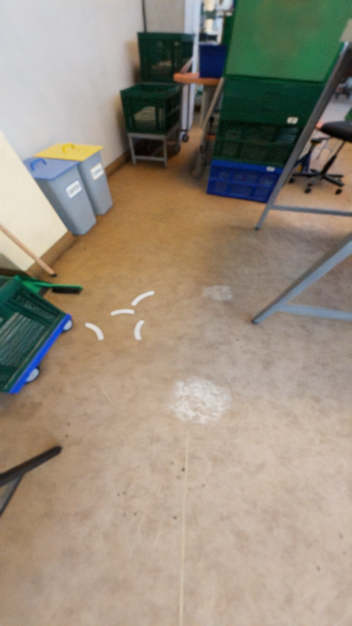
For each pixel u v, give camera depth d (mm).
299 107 1112
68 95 1293
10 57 944
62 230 1203
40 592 485
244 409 733
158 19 1815
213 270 1173
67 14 1150
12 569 506
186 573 506
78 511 569
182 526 555
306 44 962
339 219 1534
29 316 626
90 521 558
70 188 1109
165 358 846
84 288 1074
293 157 983
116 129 1873
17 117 1040
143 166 2108
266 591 491
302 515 571
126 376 798
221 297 1051
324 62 994
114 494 592
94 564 513
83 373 803
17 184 876
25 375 661
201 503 583
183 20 1801
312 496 596
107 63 1547
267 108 1153
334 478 621
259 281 1125
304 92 1057
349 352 875
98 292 1059
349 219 1537
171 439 675
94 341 888
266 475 623
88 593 486
